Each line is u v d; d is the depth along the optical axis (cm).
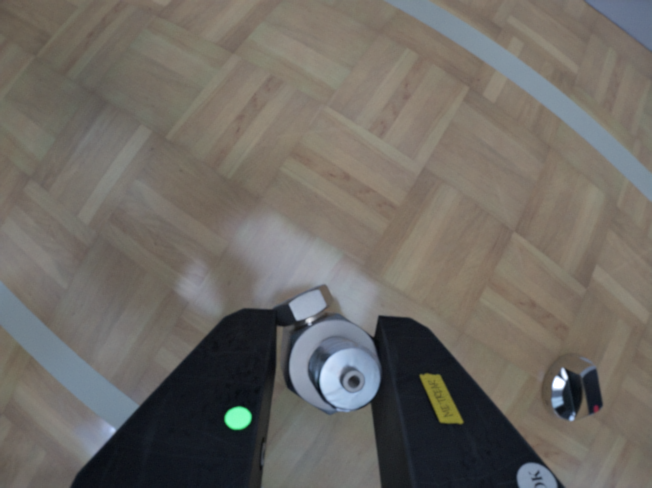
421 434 6.9
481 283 23.1
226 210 22.8
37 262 21.7
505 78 25.1
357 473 21.2
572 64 25.9
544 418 22.2
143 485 5.4
